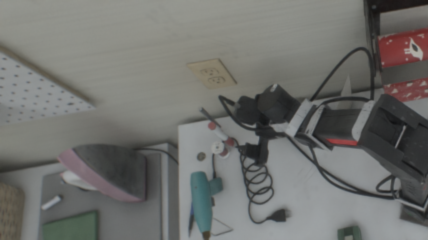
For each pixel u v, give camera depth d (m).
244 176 0.962
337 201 0.949
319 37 0.809
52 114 0.849
